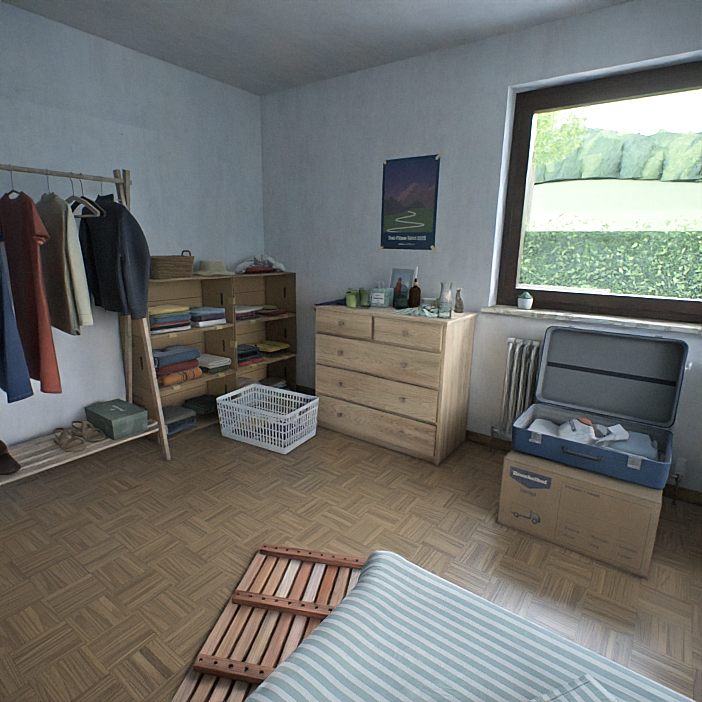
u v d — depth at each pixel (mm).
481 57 2537
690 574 1807
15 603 1604
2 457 2143
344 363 2924
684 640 1502
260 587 1667
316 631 940
